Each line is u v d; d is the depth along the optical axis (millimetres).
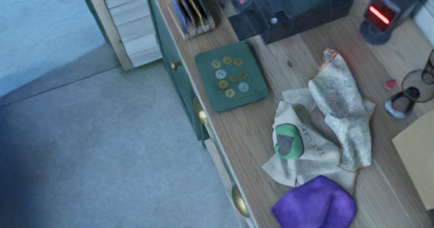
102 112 1884
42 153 1798
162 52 1807
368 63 976
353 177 851
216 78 940
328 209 829
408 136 823
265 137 894
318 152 850
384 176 862
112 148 1812
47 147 1810
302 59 979
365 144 869
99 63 1992
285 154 843
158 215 1693
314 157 847
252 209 829
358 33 1012
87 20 2097
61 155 1796
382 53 989
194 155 1803
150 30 1772
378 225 820
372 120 915
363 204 837
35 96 1913
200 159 1796
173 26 1013
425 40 1006
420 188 832
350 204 822
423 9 987
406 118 918
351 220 820
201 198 1725
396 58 983
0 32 2059
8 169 1766
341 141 859
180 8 1005
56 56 2005
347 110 904
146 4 1611
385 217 826
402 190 849
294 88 946
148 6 1553
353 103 918
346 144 853
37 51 2016
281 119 878
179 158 1797
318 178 842
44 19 2096
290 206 819
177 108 1897
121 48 1796
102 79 1955
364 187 851
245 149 882
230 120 910
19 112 1878
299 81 954
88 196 1722
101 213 1694
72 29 2073
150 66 1989
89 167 1775
